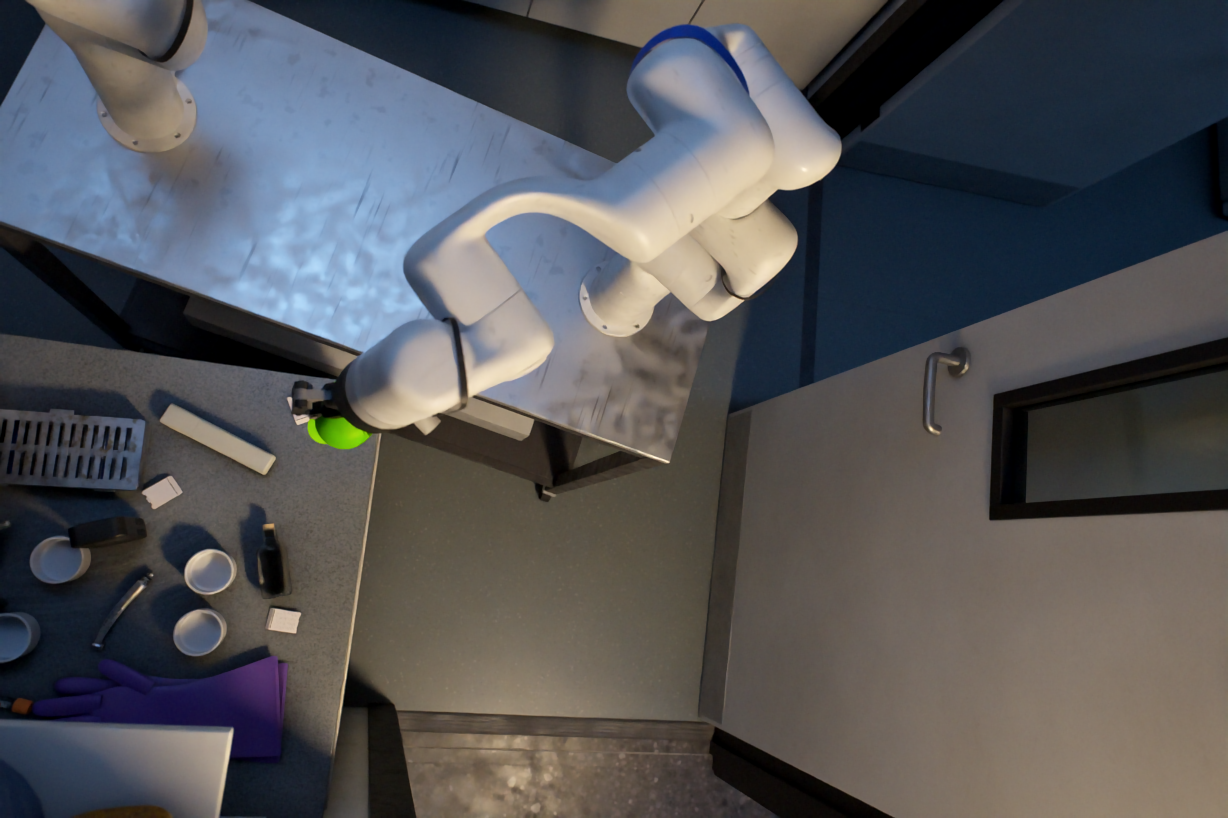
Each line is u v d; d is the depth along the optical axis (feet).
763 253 3.260
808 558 6.085
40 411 3.736
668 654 7.495
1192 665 3.190
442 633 6.966
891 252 8.853
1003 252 9.287
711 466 7.890
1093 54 6.739
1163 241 10.013
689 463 7.831
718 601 7.458
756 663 6.576
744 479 7.374
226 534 3.877
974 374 4.683
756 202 3.147
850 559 5.557
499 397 4.245
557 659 7.206
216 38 4.110
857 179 8.869
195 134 4.013
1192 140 10.417
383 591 6.883
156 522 3.802
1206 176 10.392
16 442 3.671
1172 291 3.555
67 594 3.660
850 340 8.542
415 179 4.291
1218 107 7.379
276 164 4.101
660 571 7.591
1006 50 6.749
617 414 4.413
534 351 2.297
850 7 7.165
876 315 8.679
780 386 8.230
